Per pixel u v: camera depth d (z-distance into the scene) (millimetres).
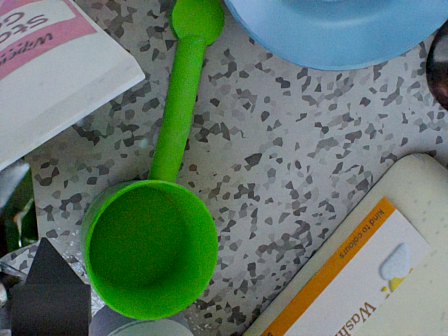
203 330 431
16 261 381
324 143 401
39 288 215
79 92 223
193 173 387
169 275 384
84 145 365
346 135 403
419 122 412
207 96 372
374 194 413
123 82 216
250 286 427
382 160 416
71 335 210
